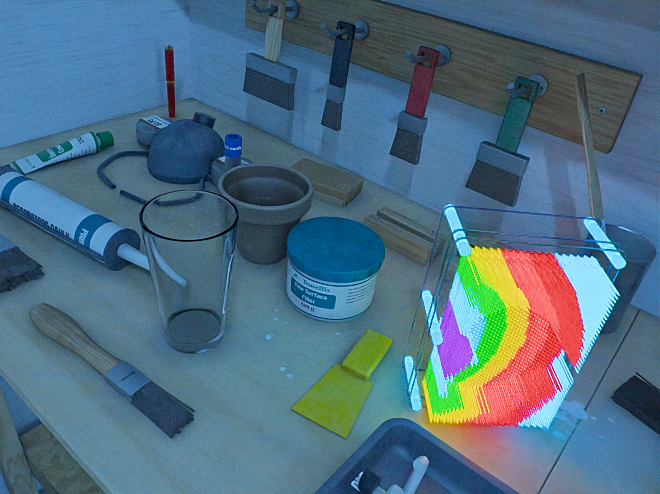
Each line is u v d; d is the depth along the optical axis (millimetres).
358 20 794
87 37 912
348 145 925
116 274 654
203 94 1114
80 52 915
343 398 538
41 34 852
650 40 594
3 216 724
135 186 823
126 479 447
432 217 844
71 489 1054
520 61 675
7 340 552
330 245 619
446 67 741
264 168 712
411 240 734
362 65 824
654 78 606
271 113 1012
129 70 1002
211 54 1052
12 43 825
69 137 931
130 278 651
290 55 929
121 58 978
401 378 570
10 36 818
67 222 659
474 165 714
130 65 999
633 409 559
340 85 805
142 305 616
